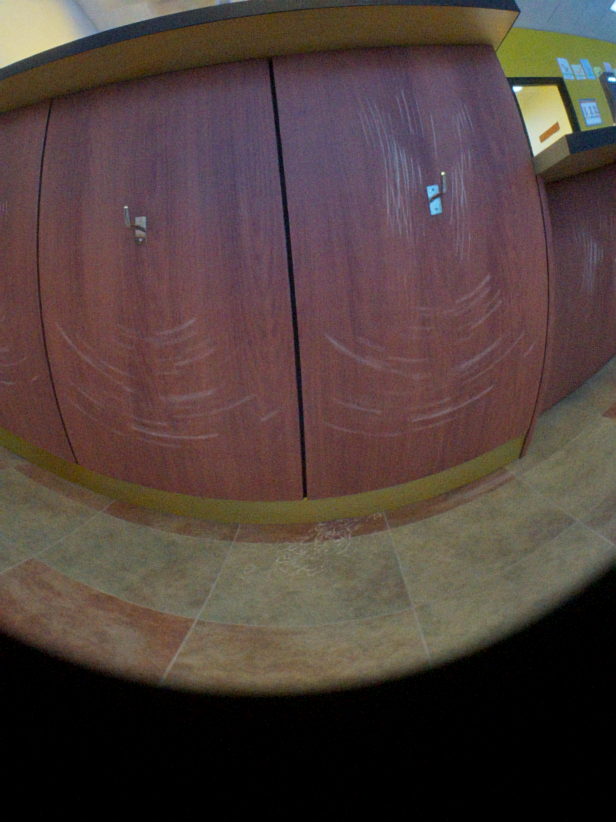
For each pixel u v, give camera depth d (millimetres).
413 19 580
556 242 617
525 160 545
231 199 599
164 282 564
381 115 616
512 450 313
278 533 305
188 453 439
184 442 449
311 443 429
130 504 375
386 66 648
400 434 409
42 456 423
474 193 544
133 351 524
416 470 361
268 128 634
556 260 600
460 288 493
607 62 2640
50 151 682
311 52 677
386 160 588
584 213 618
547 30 2885
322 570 143
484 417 380
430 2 537
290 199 587
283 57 680
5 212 649
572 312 531
